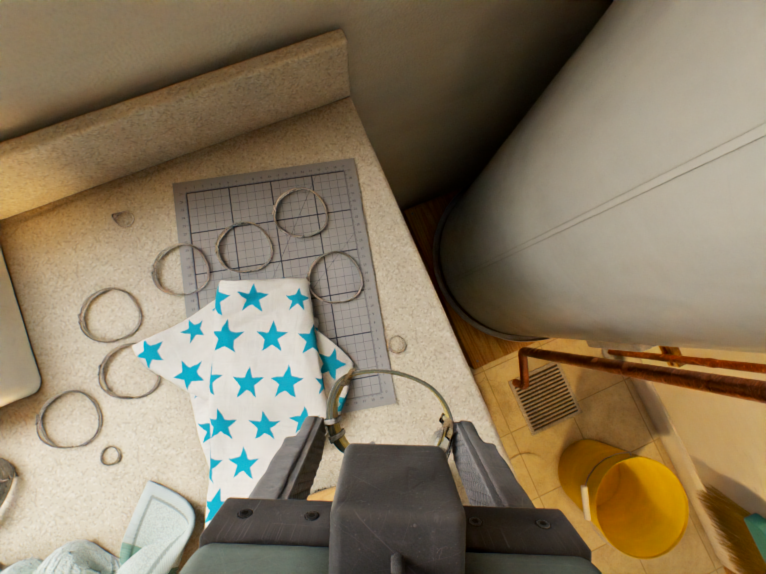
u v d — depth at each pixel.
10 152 0.352
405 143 0.753
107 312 0.428
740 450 1.031
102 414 0.413
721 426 1.060
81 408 0.413
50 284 0.429
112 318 0.427
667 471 1.076
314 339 0.407
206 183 0.450
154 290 0.433
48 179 0.401
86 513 0.399
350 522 0.085
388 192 0.462
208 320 0.424
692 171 0.286
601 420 1.322
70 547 0.372
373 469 0.103
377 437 0.423
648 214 0.341
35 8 0.271
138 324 0.424
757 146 0.240
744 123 0.243
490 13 0.476
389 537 0.085
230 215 0.446
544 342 1.350
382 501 0.088
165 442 0.412
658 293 0.394
